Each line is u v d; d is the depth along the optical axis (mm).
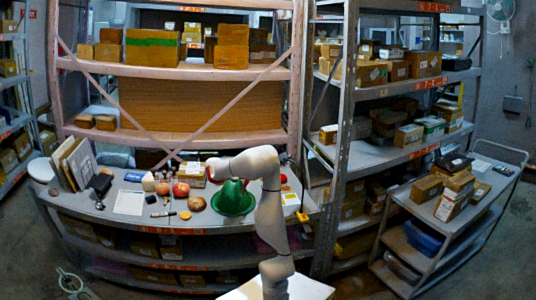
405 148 1232
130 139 1136
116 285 474
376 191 1145
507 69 2195
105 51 1224
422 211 857
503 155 1928
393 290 690
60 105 1007
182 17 3268
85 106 1403
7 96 1388
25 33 1577
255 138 1406
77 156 818
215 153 1676
